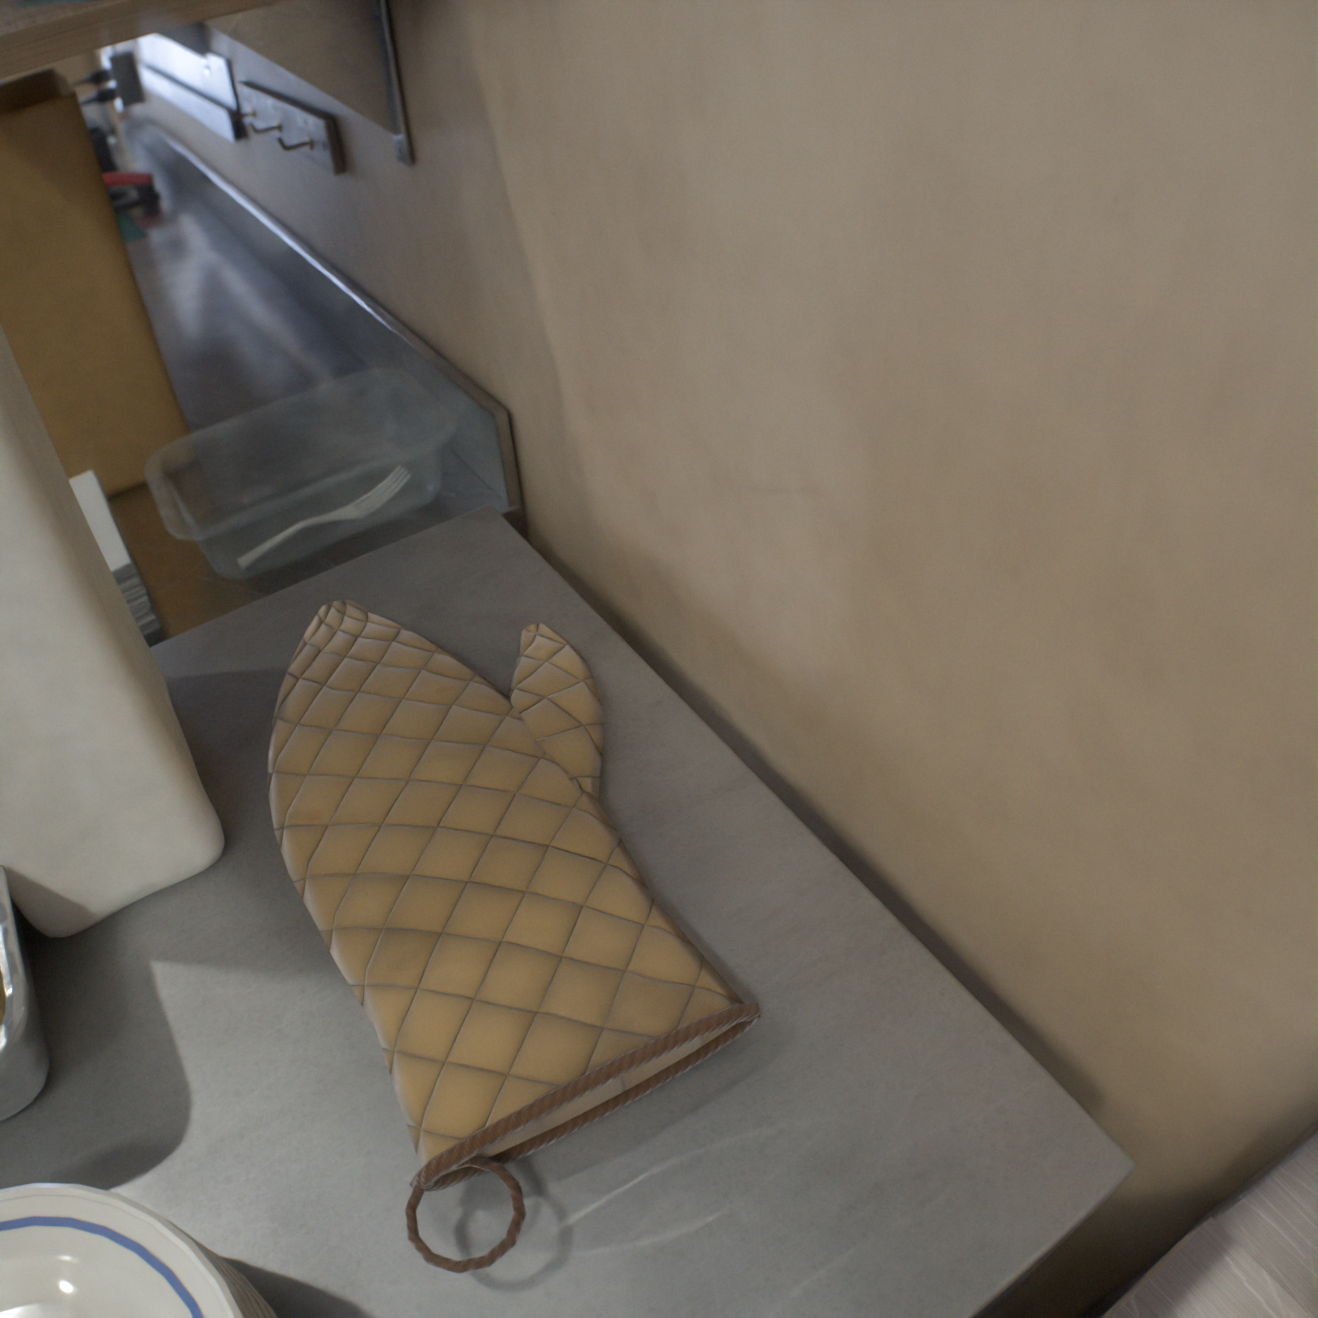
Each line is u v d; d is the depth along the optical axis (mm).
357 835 415
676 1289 309
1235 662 284
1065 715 361
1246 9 194
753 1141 345
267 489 808
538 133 505
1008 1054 362
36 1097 361
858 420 392
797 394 419
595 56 428
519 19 467
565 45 444
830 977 392
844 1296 303
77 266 695
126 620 463
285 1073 370
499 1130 323
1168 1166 410
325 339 1021
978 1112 347
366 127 723
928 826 475
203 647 558
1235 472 257
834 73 315
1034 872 416
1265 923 311
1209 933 337
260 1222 327
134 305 738
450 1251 320
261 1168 342
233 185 1259
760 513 486
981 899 460
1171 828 335
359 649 509
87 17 420
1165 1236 432
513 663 534
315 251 1012
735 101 365
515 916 381
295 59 588
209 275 1210
